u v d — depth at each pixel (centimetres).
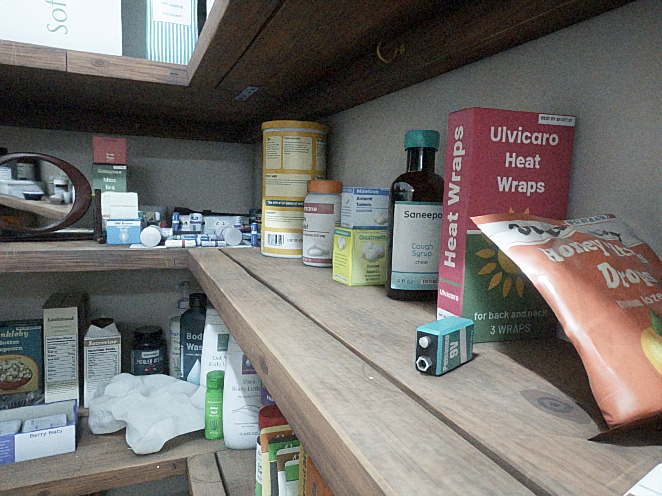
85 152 119.2
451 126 35.4
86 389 106.7
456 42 43.1
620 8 32.9
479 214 33.9
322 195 67.5
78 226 120.4
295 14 47.2
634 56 32.0
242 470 84.9
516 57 41.6
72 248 80.3
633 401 20.6
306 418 25.6
